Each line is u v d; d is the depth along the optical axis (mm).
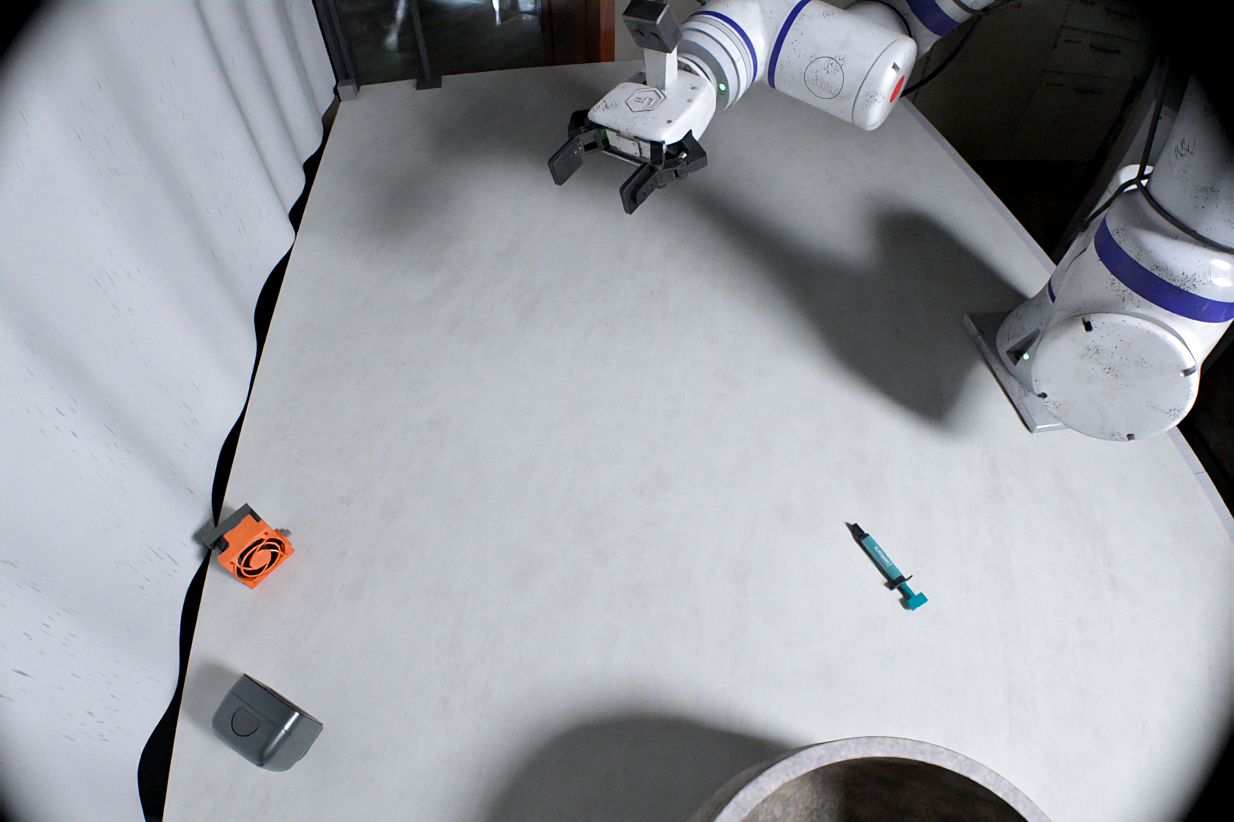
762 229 1043
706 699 603
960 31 1849
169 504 637
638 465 766
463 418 815
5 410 434
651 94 589
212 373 763
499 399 833
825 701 598
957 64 1946
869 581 671
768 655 627
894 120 1278
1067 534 695
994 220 1062
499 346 892
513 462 773
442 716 597
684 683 613
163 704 592
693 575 680
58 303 513
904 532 705
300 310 947
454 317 929
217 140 828
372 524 725
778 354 872
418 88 1384
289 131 1138
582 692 609
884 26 574
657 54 561
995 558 681
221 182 851
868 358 865
